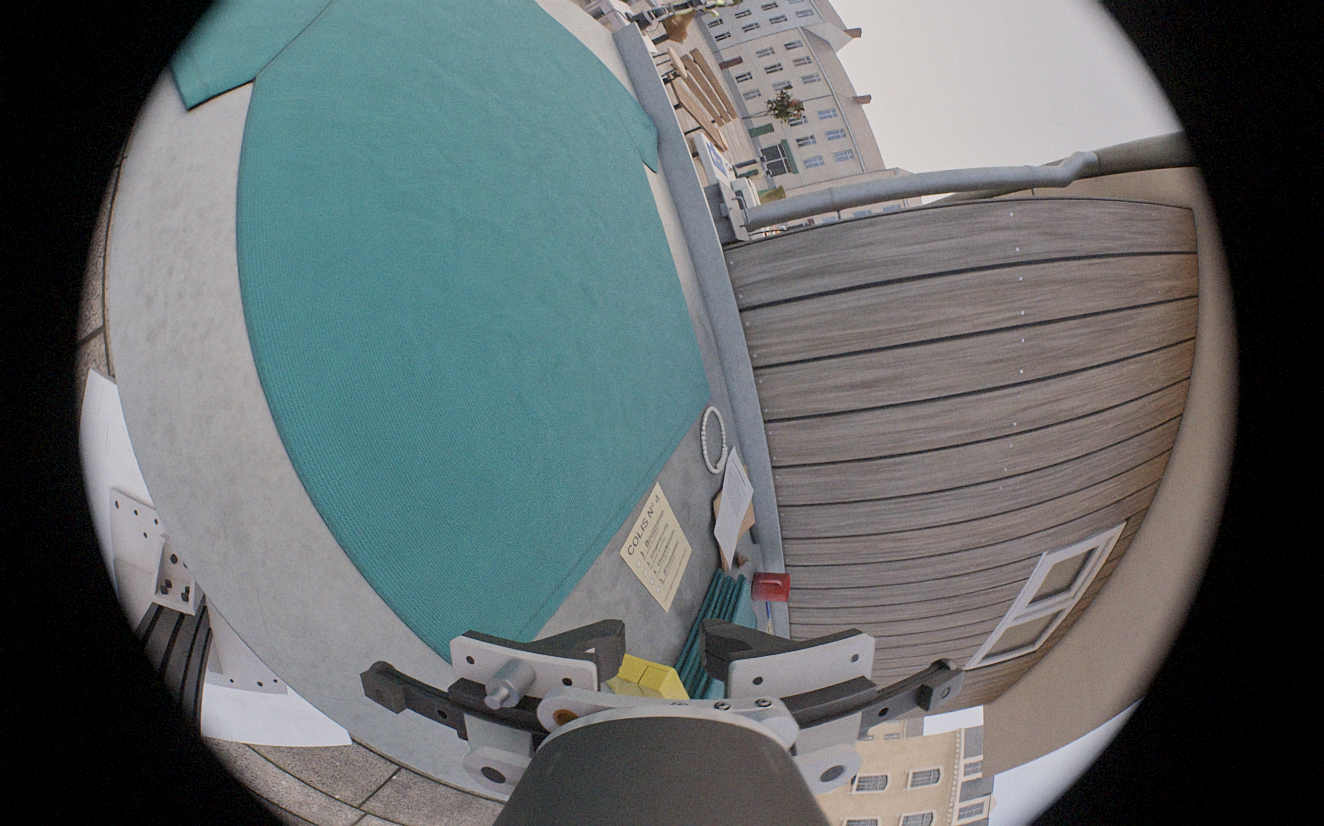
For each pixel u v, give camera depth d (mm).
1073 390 316
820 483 679
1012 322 376
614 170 382
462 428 177
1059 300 298
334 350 111
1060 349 321
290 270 87
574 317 286
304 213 89
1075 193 396
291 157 72
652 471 363
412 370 152
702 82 2460
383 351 137
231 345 60
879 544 661
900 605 690
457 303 183
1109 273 189
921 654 714
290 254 85
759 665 59
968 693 657
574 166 307
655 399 394
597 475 282
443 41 143
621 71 465
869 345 537
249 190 54
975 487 501
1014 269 343
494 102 206
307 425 94
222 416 54
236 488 55
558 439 249
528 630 179
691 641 378
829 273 526
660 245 474
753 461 716
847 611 783
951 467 522
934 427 520
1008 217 315
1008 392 415
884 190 726
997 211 324
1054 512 381
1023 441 415
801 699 51
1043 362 353
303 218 89
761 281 586
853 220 475
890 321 504
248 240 61
